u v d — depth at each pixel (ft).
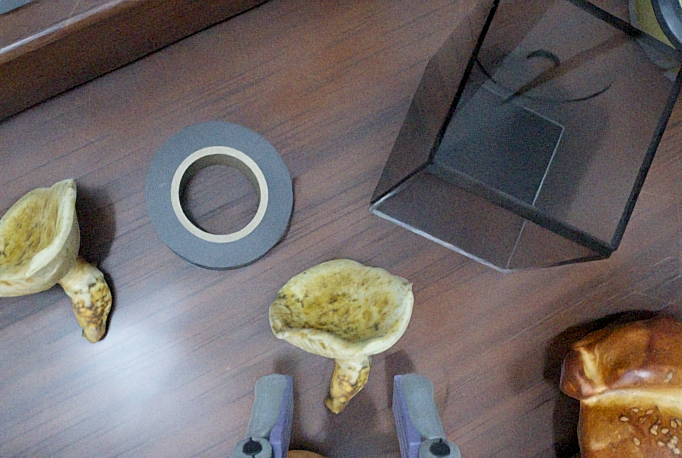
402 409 0.612
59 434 0.811
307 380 0.858
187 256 0.772
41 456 0.807
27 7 0.662
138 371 0.825
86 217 0.814
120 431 0.822
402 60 0.875
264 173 0.785
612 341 0.779
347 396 0.821
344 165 0.864
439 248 0.885
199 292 0.836
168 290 0.830
